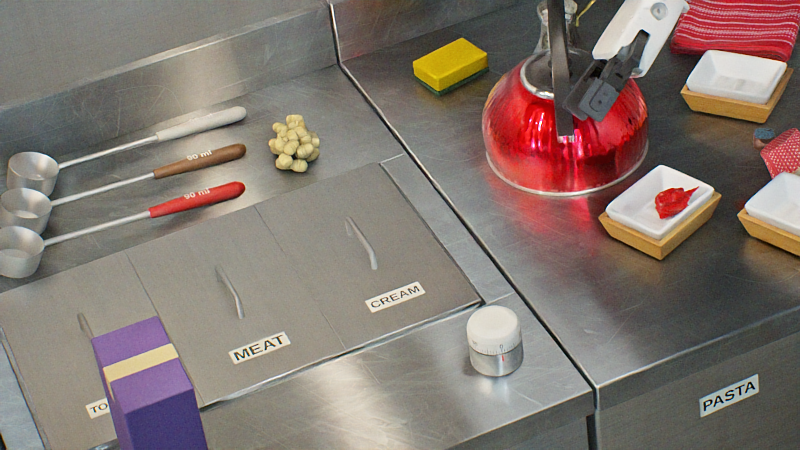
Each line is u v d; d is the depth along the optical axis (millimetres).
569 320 2283
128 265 2443
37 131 2631
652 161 2518
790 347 2313
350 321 2311
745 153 2511
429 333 2290
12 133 2616
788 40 2683
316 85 2743
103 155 2619
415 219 2458
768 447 2392
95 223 2533
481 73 2718
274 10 2713
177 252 2454
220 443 2176
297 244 2442
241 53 2704
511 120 2468
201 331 2325
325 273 2389
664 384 2232
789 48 2668
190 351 2298
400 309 2320
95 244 2497
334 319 2317
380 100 2696
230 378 2252
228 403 2228
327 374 2250
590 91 2158
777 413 2366
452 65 2691
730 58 2613
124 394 1986
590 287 2327
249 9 2695
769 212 2370
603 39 2214
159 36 2656
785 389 2349
